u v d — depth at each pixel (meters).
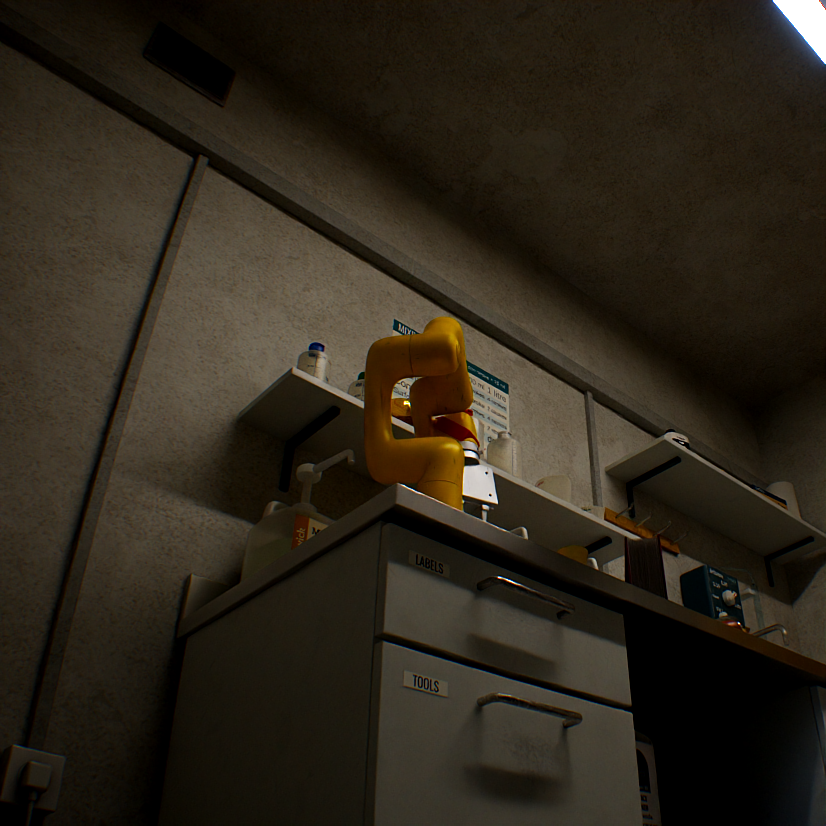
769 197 2.889
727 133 2.675
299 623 1.204
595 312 3.193
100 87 1.871
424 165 2.707
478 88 2.501
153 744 1.350
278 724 1.134
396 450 1.544
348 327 2.182
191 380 1.752
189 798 1.224
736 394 3.745
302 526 1.547
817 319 3.390
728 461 3.350
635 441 2.976
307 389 1.729
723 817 1.827
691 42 2.418
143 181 1.886
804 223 2.988
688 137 2.681
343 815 0.957
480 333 2.596
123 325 1.684
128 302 1.717
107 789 1.259
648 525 2.792
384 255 2.359
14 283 1.535
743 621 2.733
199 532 1.607
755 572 3.185
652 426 3.054
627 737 1.297
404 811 0.954
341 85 2.459
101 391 1.581
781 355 3.553
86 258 1.684
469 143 2.653
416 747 1.010
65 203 1.700
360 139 2.596
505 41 2.386
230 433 1.766
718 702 1.884
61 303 1.596
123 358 1.650
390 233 2.493
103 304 1.669
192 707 1.336
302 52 2.365
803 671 1.761
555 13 2.327
